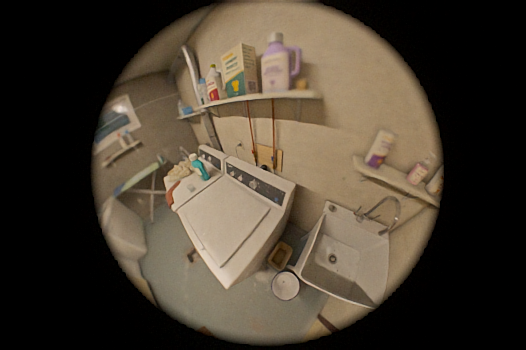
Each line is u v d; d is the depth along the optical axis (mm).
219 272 349
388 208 416
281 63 291
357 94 290
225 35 378
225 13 249
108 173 662
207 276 818
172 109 1317
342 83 301
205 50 522
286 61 283
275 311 556
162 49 441
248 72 395
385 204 423
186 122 1624
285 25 238
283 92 315
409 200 301
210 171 988
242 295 692
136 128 933
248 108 632
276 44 251
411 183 232
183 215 588
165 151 1479
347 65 244
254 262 499
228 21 294
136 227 948
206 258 395
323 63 291
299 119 520
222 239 462
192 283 716
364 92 268
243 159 1157
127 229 726
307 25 203
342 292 379
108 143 588
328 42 221
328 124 442
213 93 583
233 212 593
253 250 440
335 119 408
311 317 455
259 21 258
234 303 615
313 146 562
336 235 678
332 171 570
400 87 160
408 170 269
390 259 313
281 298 556
